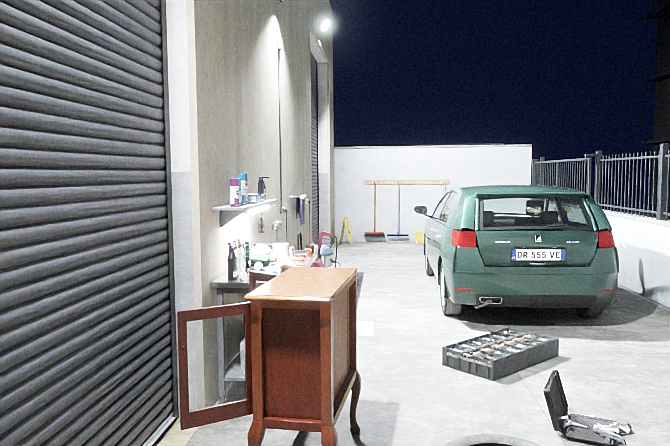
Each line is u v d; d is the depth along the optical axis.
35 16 2.343
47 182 2.422
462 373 4.727
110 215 2.972
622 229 8.338
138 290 3.317
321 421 2.826
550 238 5.814
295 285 3.055
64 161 2.540
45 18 2.416
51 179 2.440
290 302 2.805
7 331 2.166
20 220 2.233
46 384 2.421
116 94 3.056
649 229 7.489
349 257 11.353
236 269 4.114
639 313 6.681
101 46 2.887
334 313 3.112
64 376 2.550
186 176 3.768
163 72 3.646
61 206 2.517
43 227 2.384
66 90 2.554
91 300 2.773
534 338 5.204
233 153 4.632
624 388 4.371
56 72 2.479
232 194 4.138
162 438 3.601
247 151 5.106
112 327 2.988
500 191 6.333
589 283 5.814
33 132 2.317
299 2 8.256
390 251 12.182
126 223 3.180
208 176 3.972
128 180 3.191
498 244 5.866
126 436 3.159
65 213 2.547
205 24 3.910
